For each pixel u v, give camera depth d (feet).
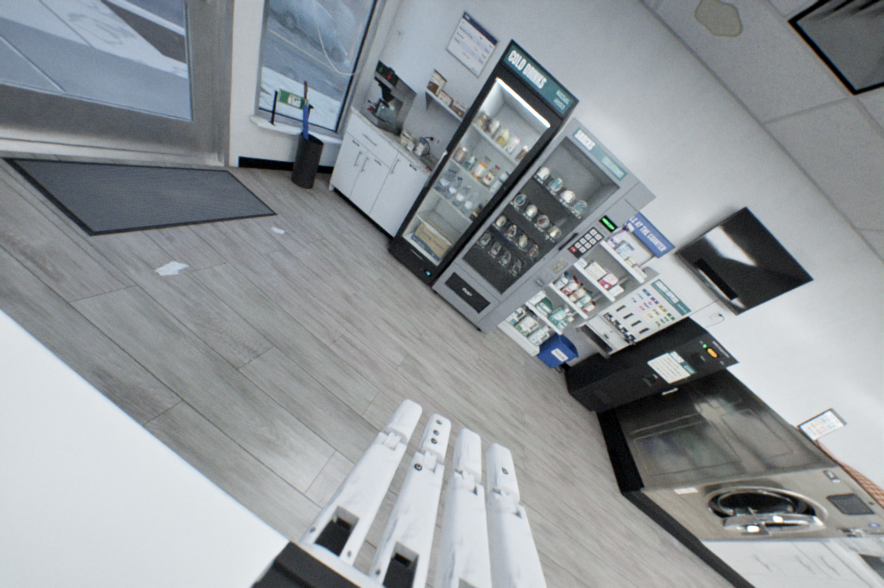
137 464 0.601
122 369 2.366
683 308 6.442
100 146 3.749
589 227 5.001
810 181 5.004
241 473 2.424
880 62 2.984
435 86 6.155
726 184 5.525
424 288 7.297
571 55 5.418
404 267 7.398
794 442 4.536
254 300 3.777
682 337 6.317
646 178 6.021
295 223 5.632
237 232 4.424
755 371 7.239
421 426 4.136
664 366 6.645
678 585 5.242
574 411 7.867
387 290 6.129
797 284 5.712
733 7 3.637
